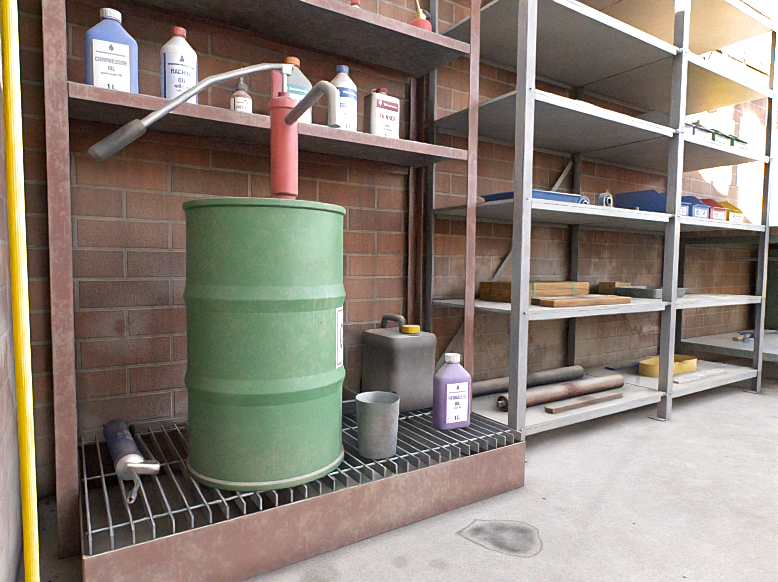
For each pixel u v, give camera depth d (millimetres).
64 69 1034
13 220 498
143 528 1202
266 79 1624
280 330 1059
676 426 2023
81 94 1053
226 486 1065
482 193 2161
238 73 1038
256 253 1037
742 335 3042
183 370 1537
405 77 1884
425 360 1665
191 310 1106
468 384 1490
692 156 2455
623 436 1898
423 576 1036
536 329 2399
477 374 2206
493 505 1344
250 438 1059
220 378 1061
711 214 2329
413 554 1114
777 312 3499
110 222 1408
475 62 1631
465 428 1504
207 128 1391
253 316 1044
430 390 1678
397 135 1640
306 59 1694
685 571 1064
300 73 1454
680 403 2363
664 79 2304
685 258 3105
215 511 1287
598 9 2306
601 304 1871
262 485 1062
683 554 1126
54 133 1031
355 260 1841
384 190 1891
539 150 2300
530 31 1536
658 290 2241
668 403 2101
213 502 1021
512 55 2058
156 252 1477
